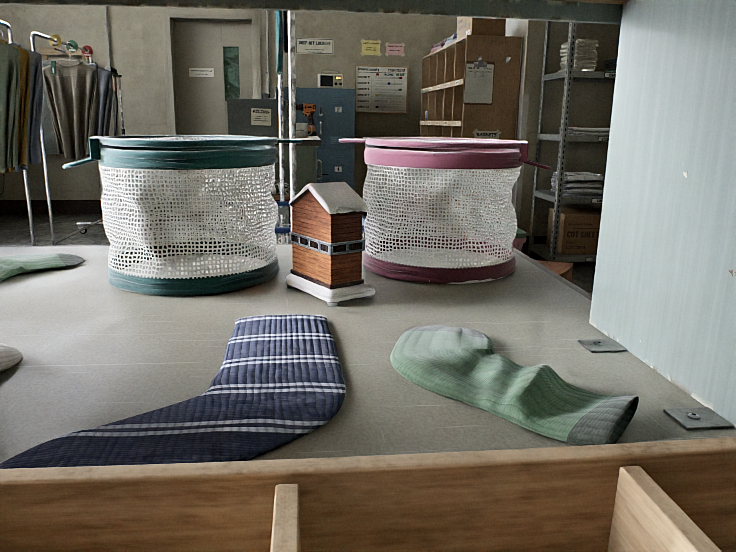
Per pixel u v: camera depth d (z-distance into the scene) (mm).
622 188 461
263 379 385
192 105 6461
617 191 469
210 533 199
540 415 336
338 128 6105
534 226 4734
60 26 5987
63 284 612
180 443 307
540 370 373
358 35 6323
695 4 369
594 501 212
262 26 6198
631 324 450
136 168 550
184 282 574
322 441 321
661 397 379
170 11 6056
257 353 429
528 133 4562
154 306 546
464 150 760
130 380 391
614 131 472
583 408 346
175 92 6346
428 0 450
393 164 627
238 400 356
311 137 3926
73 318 509
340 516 203
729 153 342
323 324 496
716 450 213
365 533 205
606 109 4581
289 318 502
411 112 6581
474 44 4424
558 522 213
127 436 313
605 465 209
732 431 337
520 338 481
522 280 660
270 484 197
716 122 352
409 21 6342
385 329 497
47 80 4623
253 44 6222
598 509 214
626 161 455
